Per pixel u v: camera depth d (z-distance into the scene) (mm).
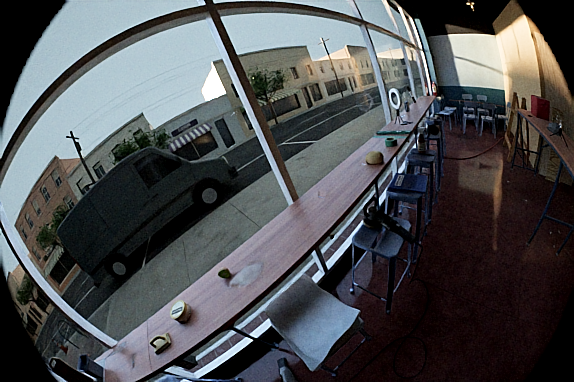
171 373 667
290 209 973
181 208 3823
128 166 2790
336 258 1567
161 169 3331
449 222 1442
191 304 611
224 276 688
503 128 2052
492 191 1319
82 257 2055
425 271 1206
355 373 783
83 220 2102
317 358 455
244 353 1074
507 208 1012
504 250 780
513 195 1030
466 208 1427
